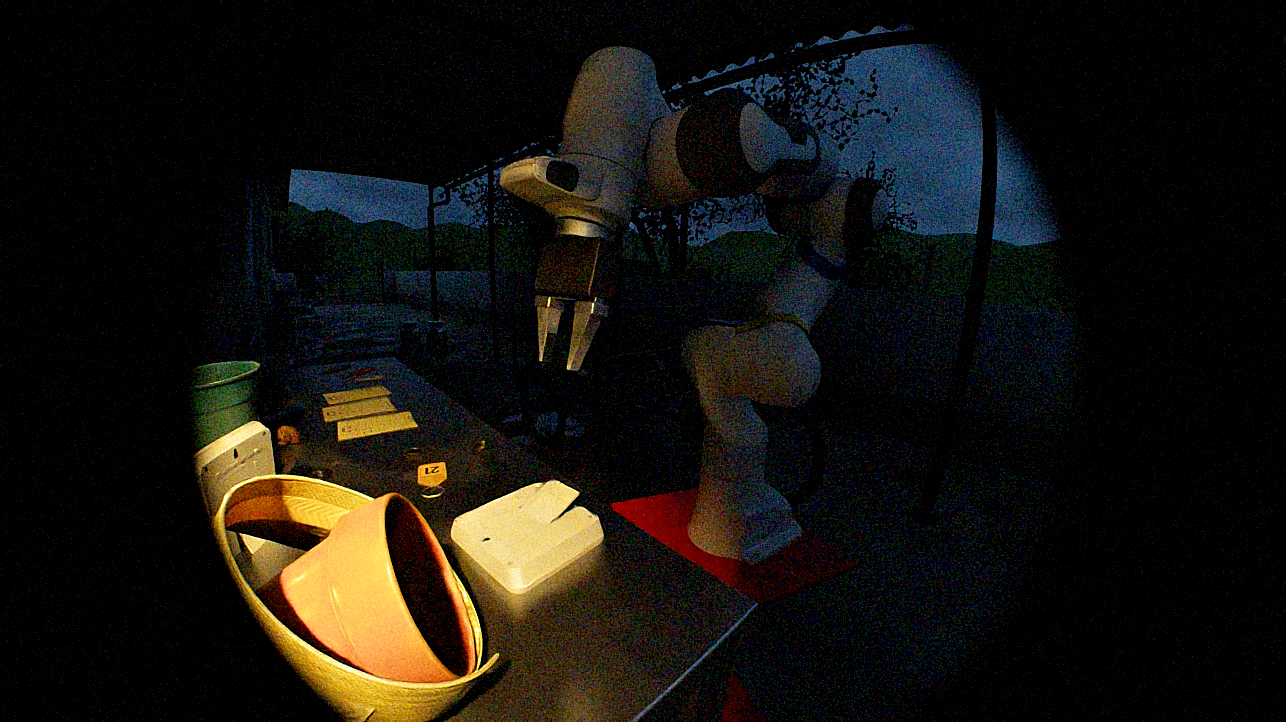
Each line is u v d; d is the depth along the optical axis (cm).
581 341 37.7
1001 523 184.8
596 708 25.6
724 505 66.3
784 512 71.0
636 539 44.9
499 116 379.1
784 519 71.6
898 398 296.6
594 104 34.5
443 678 20.8
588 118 34.9
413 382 102.6
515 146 428.1
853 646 120.3
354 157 496.0
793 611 136.6
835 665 113.6
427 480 54.3
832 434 308.5
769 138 35.7
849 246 64.2
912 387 288.1
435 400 89.3
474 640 29.4
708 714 37.0
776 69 246.2
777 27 213.3
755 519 66.4
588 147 34.9
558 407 243.1
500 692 26.2
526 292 684.6
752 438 63.6
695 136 34.2
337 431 69.0
